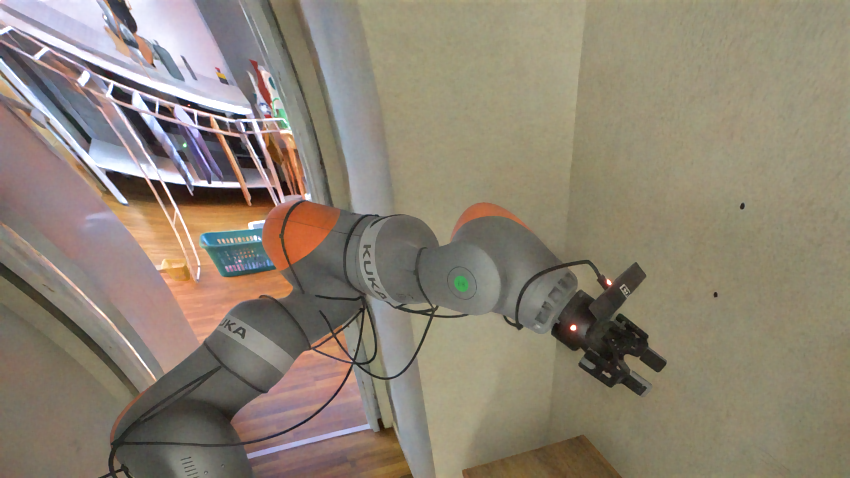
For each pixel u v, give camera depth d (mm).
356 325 1975
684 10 689
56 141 4690
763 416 742
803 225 589
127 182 5376
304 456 2114
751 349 725
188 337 2246
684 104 704
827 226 565
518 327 664
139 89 5629
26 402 1318
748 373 744
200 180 5006
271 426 2270
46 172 1729
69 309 1472
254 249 3639
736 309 728
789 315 645
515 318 639
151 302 1902
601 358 612
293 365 2691
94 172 5102
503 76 853
